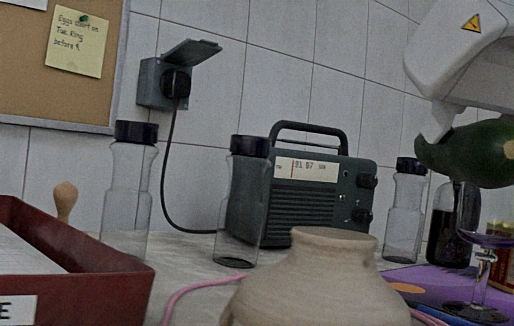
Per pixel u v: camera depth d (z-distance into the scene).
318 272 0.226
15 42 0.692
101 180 0.784
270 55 0.945
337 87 1.050
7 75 0.689
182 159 0.856
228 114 0.900
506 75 0.282
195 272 0.542
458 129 0.334
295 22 0.976
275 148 0.702
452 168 0.331
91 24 0.744
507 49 0.269
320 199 0.725
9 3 0.685
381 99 1.139
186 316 0.395
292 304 0.217
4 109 0.690
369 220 0.727
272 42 0.946
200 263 0.587
